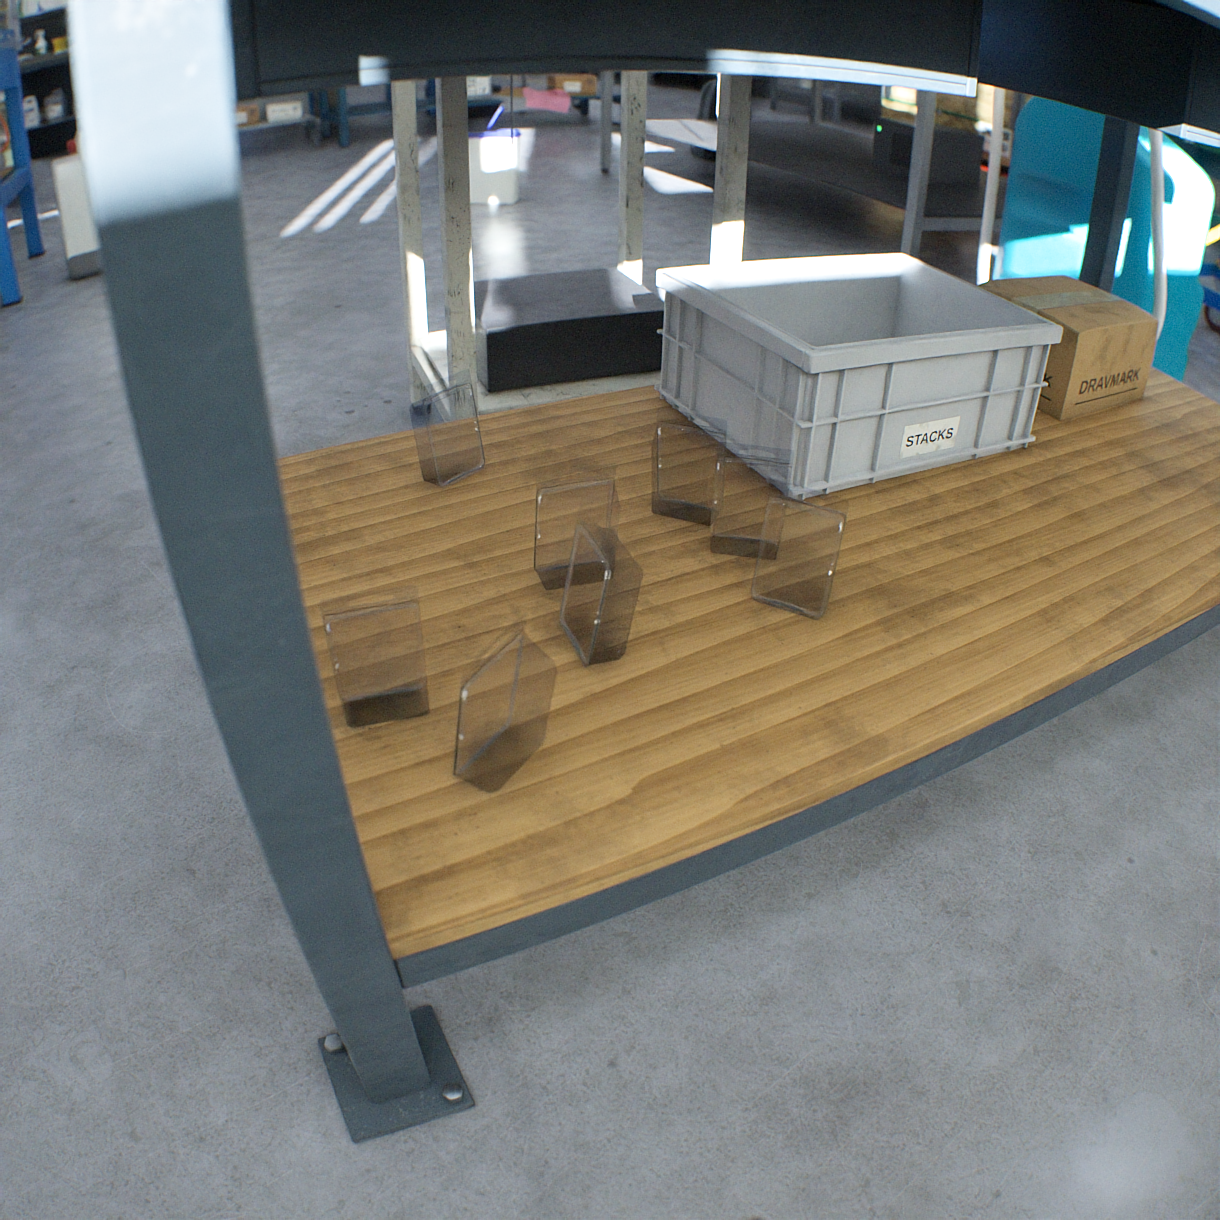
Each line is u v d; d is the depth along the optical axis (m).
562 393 1.319
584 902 0.572
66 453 1.528
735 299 1.099
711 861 0.610
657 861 0.580
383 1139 0.602
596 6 0.449
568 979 0.729
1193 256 1.644
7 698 0.988
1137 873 0.786
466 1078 0.650
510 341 1.283
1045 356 0.983
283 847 0.427
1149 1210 0.502
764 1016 0.695
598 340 1.329
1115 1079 0.607
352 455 1.017
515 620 0.773
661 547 0.865
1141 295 1.637
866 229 2.944
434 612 0.781
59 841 0.818
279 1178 0.566
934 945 0.743
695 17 0.474
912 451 0.976
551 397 1.308
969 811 0.871
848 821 0.868
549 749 0.652
